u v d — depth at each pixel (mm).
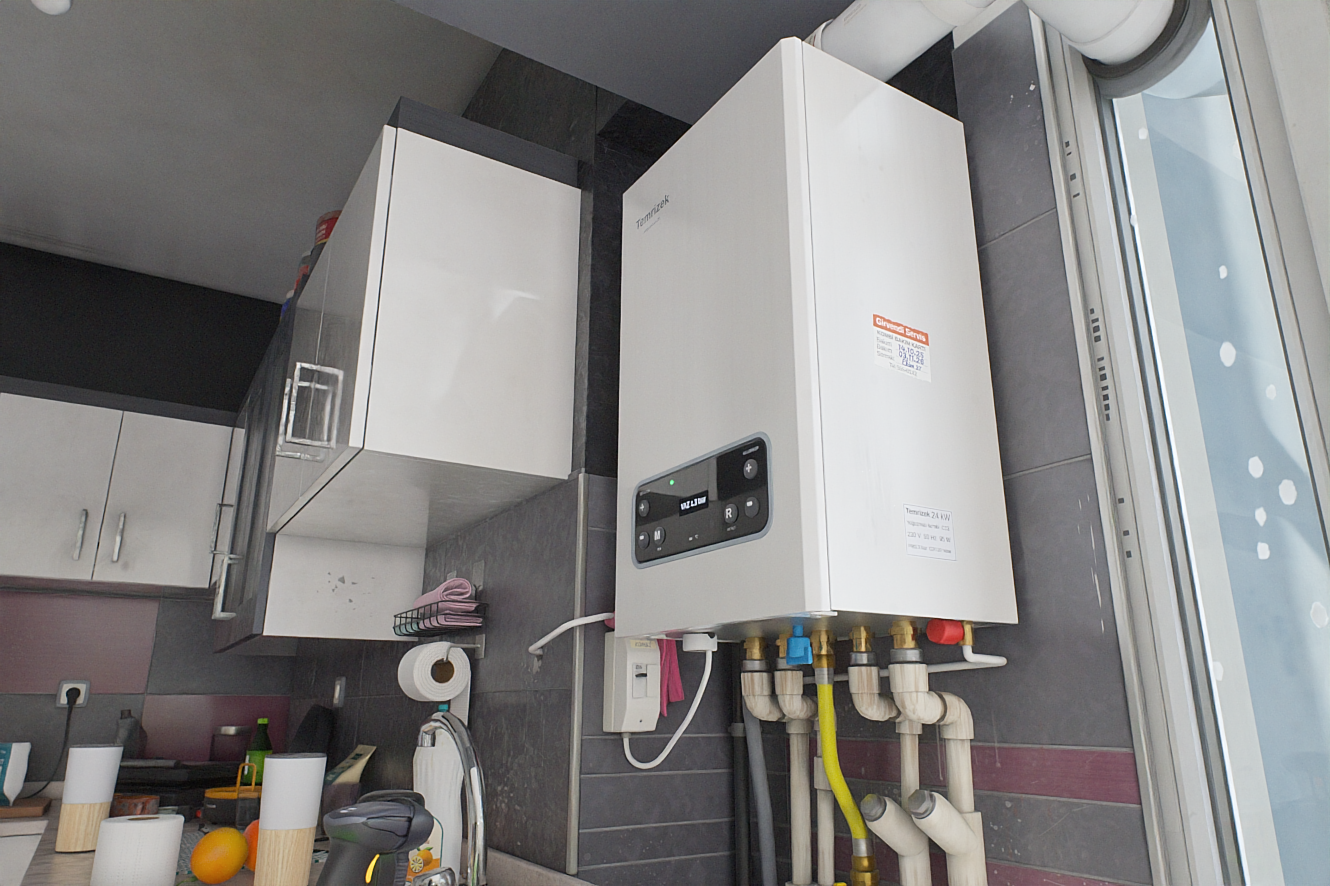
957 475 939
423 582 1878
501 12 1204
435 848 1184
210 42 1995
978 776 960
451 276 1305
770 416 884
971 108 1120
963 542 918
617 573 1106
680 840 1226
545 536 1365
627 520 1106
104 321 2944
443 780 1211
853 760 1120
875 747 1092
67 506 2495
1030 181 1024
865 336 913
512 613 1431
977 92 1115
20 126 2283
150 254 2926
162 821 1274
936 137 1074
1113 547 865
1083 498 905
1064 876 860
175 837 1291
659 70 1313
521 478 1323
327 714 2357
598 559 1264
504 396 1304
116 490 2569
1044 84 1023
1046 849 880
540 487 1376
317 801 1322
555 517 1344
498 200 1381
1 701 2562
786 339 881
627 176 1477
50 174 2488
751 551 876
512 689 1387
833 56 1068
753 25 1227
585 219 1440
